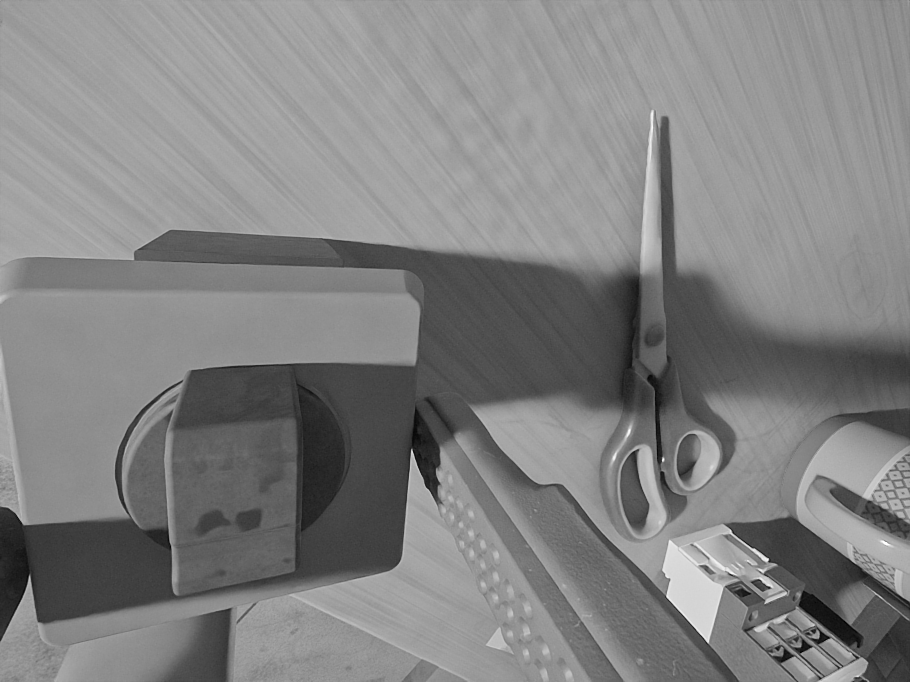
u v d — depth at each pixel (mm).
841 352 289
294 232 148
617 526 235
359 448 88
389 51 144
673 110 191
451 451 80
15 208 121
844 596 392
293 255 111
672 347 229
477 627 230
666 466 237
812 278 257
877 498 253
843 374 297
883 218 268
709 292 229
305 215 148
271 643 1130
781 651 224
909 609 363
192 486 57
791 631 234
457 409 92
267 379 71
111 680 384
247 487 59
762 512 304
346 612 196
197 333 71
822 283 262
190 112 129
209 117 131
